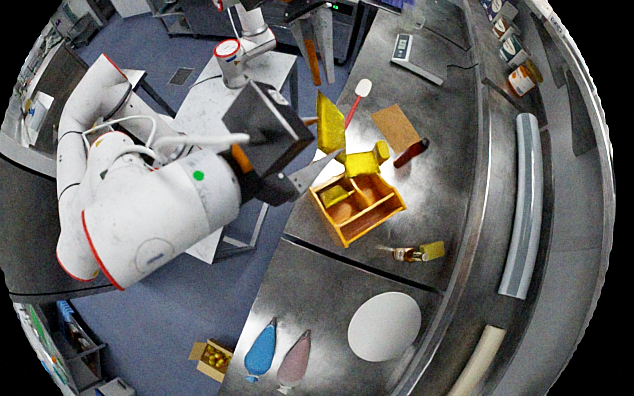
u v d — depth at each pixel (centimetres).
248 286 163.6
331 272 79.8
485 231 34.8
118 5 179.6
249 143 14.9
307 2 25.3
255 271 165.7
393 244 81.6
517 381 18.2
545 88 35.4
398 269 79.9
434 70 87.4
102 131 90.0
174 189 15.9
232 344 154.3
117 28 230.5
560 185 30.3
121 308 154.7
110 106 35.8
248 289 163.2
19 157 27.7
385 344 65.4
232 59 76.1
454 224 82.9
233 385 70.2
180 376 144.8
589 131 13.2
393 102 92.1
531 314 27.2
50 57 47.8
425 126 90.4
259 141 15.6
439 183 85.9
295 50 201.6
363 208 70.7
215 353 144.1
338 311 77.2
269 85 17.6
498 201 35.9
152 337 151.4
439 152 88.3
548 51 20.6
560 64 19.2
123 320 152.4
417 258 61.7
